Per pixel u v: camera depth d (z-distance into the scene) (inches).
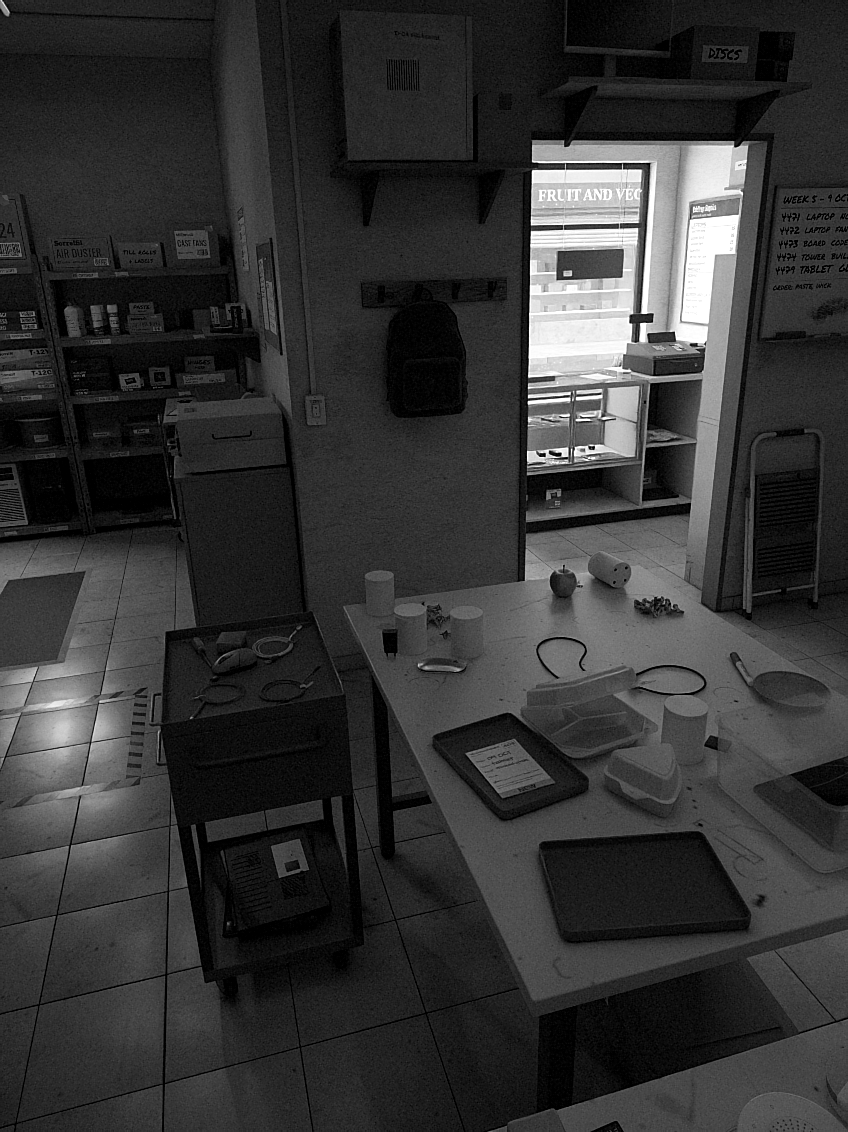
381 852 93.77
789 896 44.61
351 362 120.56
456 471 131.13
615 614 80.68
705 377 155.34
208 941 71.05
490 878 46.67
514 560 139.73
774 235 131.62
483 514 135.10
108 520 214.93
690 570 168.60
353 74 99.84
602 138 118.88
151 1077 69.08
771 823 50.36
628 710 61.40
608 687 56.96
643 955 41.16
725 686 66.52
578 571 177.85
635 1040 56.03
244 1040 72.12
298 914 77.54
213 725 63.98
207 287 219.75
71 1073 69.67
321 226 113.00
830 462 150.96
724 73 111.78
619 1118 34.18
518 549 139.19
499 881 46.42
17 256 190.66
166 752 63.67
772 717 61.85
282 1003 75.63
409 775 108.77
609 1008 65.81
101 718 125.42
